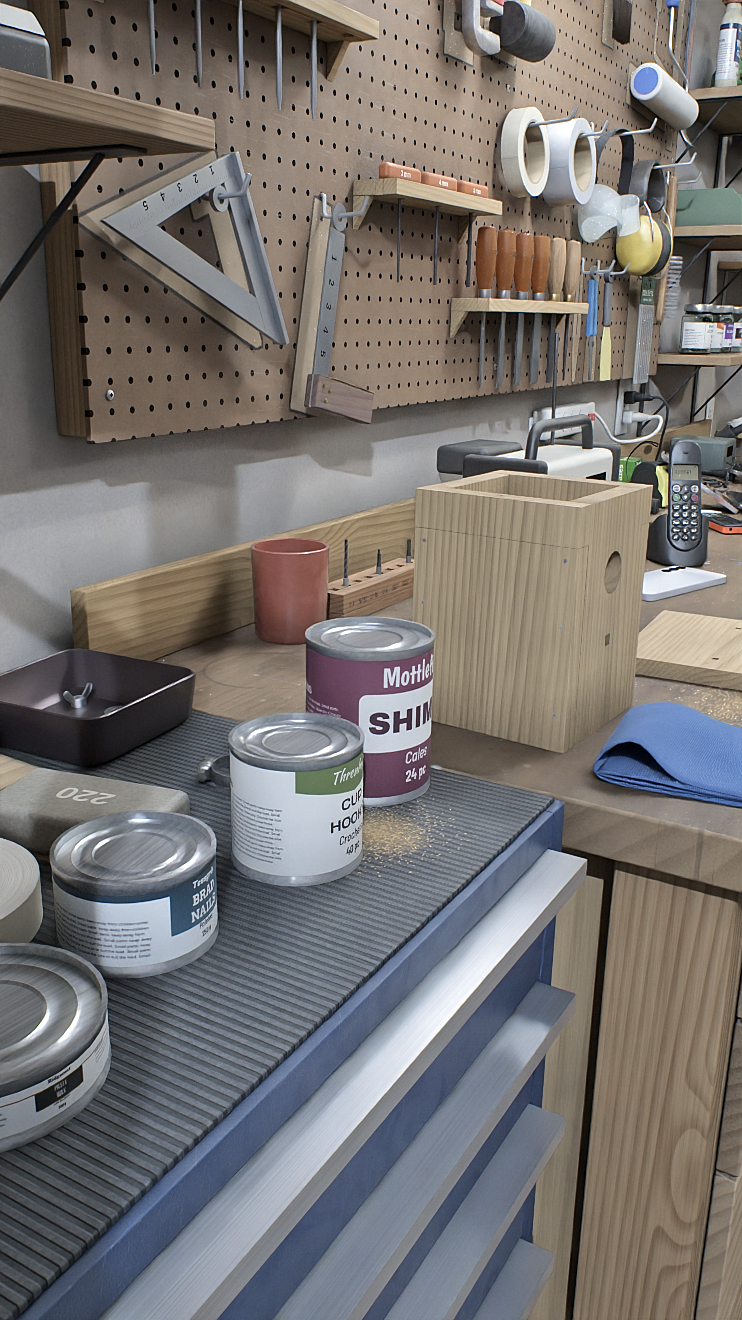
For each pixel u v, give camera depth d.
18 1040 0.437
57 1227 0.381
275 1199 0.433
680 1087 0.803
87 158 0.771
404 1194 0.568
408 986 0.560
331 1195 0.522
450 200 1.284
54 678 0.883
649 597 1.296
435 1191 0.571
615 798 0.762
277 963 0.538
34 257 0.904
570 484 0.912
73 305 0.909
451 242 1.419
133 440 1.040
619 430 2.254
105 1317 0.381
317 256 1.168
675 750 0.803
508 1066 0.667
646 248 1.892
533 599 0.821
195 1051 0.473
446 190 1.272
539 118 1.509
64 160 0.783
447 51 1.329
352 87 1.172
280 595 1.087
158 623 1.044
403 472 1.506
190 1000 0.508
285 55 1.067
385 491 1.471
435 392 1.450
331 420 1.329
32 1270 0.364
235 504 1.193
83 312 0.900
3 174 0.864
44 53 0.657
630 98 1.882
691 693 0.980
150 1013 0.498
